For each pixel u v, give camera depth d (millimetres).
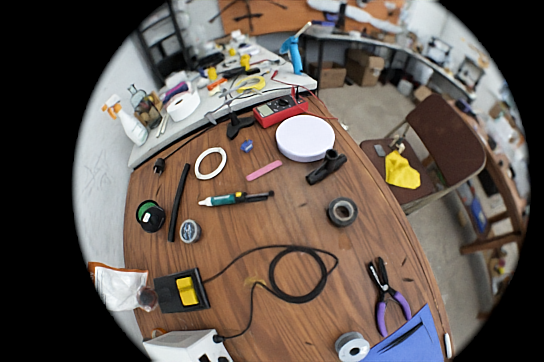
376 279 213
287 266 235
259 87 421
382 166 632
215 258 234
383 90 1887
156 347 67
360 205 286
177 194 274
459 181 397
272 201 288
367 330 176
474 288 611
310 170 320
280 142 322
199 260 229
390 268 228
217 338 144
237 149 346
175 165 328
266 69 520
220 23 822
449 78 1070
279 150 344
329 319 191
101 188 199
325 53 1689
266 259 239
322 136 332
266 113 360
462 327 445
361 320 187
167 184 301
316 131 339
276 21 1024
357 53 1530
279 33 1234
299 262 239
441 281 731
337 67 1693
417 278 213
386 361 131
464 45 938
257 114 360
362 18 1091
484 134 509
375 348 152
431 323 156
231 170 319
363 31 1268
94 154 170
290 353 158
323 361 148
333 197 293
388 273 224
